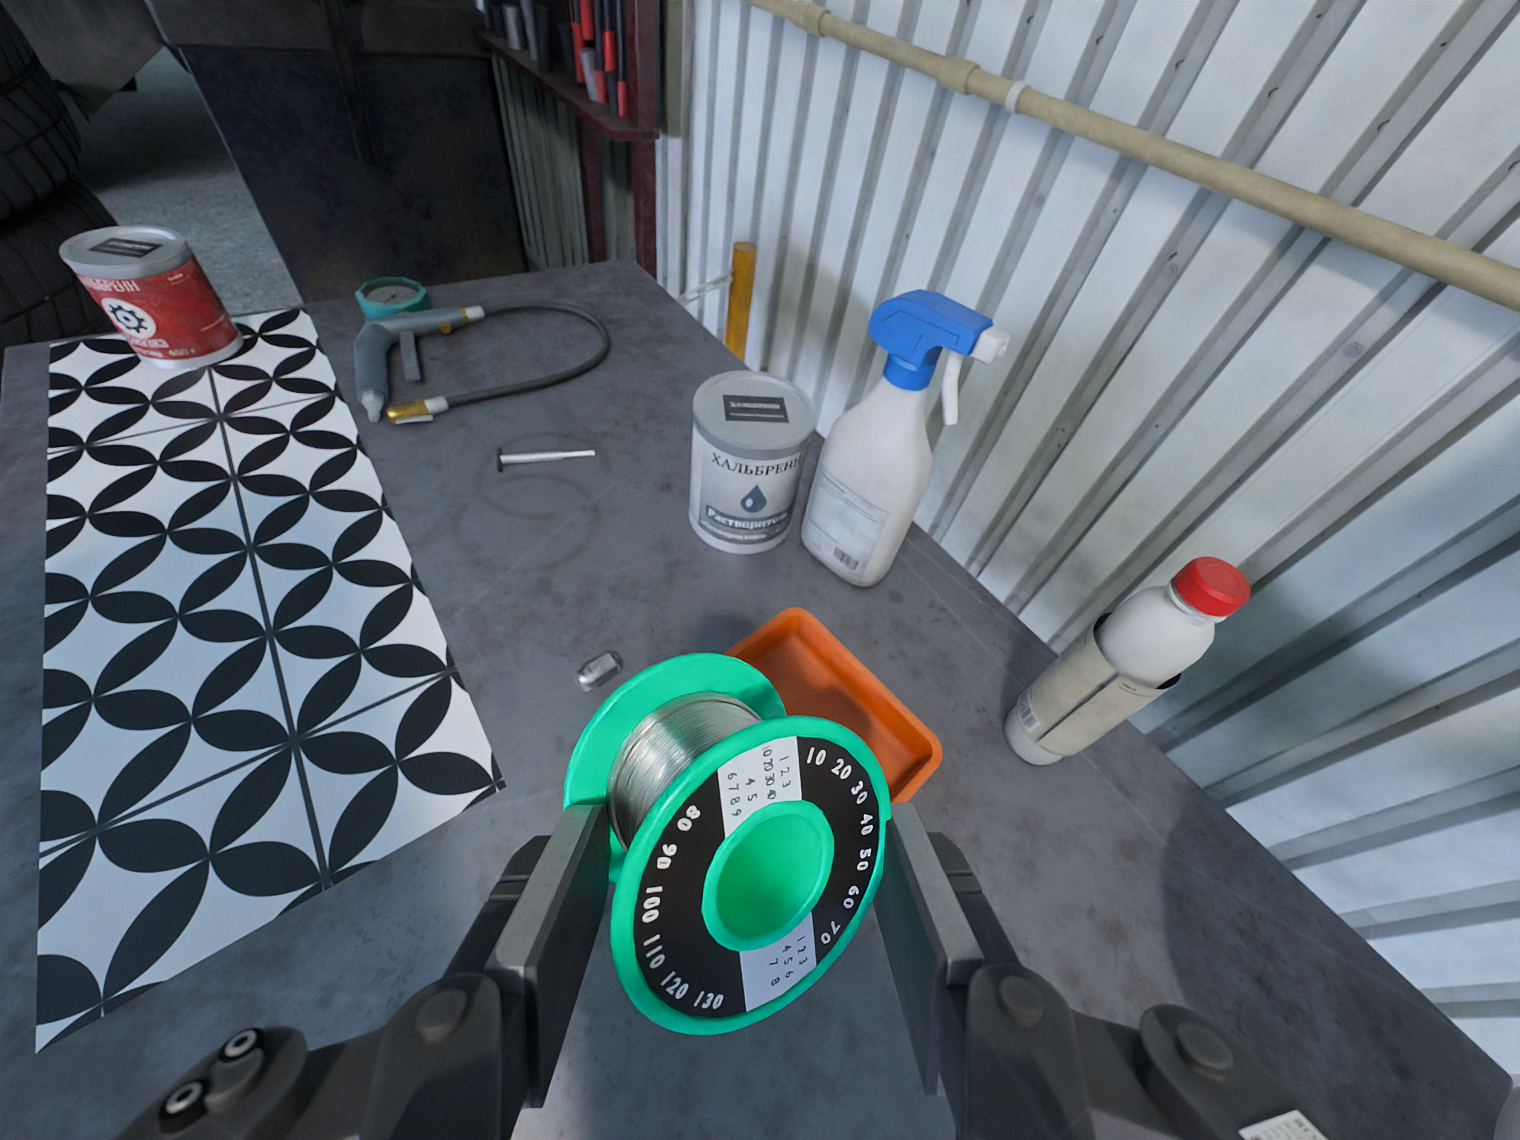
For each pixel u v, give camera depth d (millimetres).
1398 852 695
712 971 89
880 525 454
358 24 1413
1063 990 340
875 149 932
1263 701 756
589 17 1185
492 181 1814
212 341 576
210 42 1298
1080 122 642
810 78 990
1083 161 694
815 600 502
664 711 113
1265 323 613
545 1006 77
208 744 357
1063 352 798
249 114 1416
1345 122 518
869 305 1052
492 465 550
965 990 76
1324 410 601
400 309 655
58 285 800
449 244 1858
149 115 2928
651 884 81
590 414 622
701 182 1324
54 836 316
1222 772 837
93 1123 253
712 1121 282
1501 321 488
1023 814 405
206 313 563
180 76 3349
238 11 1293
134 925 297
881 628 492
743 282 1119
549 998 79
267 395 566
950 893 87
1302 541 671
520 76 1933
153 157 2633
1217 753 833
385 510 496
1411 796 664
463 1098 58
